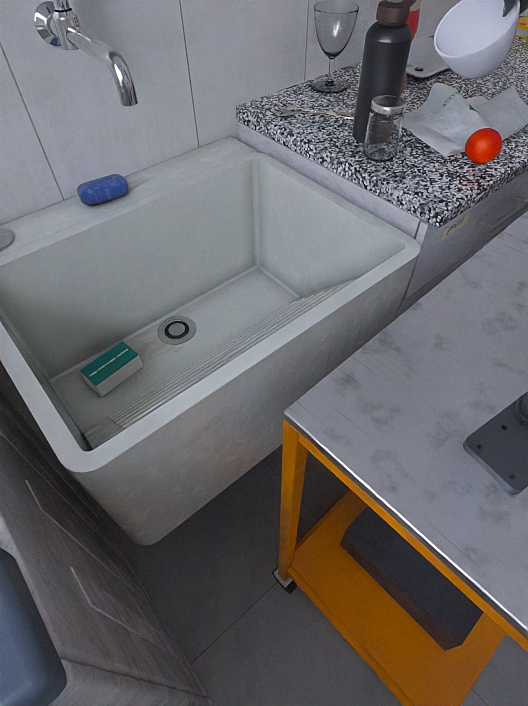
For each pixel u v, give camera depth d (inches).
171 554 47.87
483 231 35.30
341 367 21.66
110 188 30.54
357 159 30.66
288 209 35.15
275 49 35.91
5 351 22.73
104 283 32.78
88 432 29.98
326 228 32.76
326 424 19.67
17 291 28.76
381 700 39.75
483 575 15.71
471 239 34.58
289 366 24.77
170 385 29.39
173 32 30.05
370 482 17.94
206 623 43.75
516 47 44.25
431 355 22.04
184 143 35.58
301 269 37.86
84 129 30.02
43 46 25.85
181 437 21.62
